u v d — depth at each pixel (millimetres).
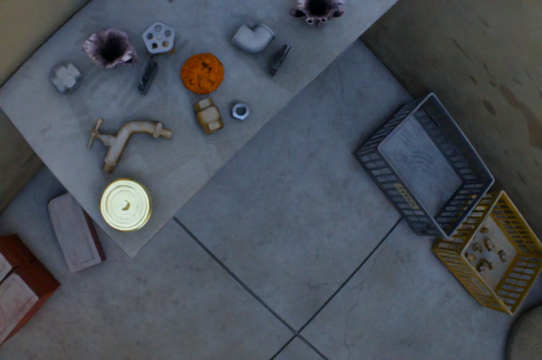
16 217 1237
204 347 1342
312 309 1423
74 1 693
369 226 1481
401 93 1537
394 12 1239
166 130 735
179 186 752
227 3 788
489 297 1430
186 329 1335
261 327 1385
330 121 1473
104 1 739
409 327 1495
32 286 1056
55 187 1273
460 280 1535
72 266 1202
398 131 1520
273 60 800
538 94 997
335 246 1452
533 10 807
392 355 1476
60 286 1257
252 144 1414
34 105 703
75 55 724
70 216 1214
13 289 1024
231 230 1384
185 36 768
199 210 1367
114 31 663
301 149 1446
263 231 1405
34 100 703
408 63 1396
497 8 900
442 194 1545
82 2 720
